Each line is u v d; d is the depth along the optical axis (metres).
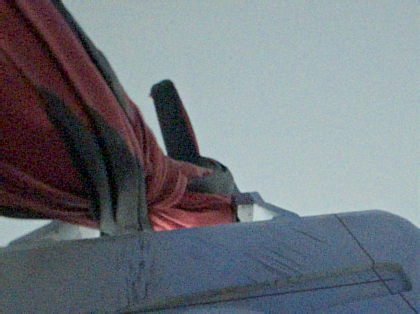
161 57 0.492
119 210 0.097
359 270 0.101
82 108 0.069
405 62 0.448
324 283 0.094
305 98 0.479
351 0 0.437
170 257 0.094
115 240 0.098
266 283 0.090
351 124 0.480
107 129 0.074
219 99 0.497
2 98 0.060
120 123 0.077
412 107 0.462
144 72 0.502
